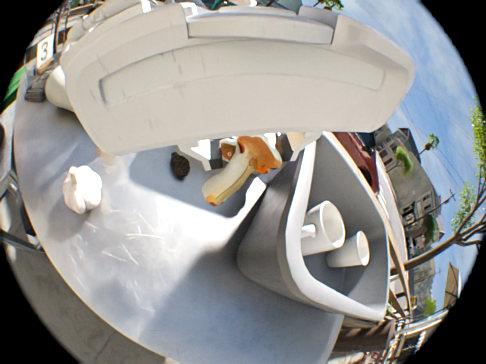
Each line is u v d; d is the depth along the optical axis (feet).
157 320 0.383
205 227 0.726
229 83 0.192
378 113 0.247
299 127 0.282
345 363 2.325
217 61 0.167
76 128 0.516
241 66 0.178
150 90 0.179
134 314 0.346
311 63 0.175
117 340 1.062
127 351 0.991
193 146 0.330
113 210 0.519
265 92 0.211
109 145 0.239
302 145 0.380
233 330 0.500
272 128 0.278
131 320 0.321
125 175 0.618
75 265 0.298
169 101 0.199
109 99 0.169
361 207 1.046
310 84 0.200
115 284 0.376
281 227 0.377
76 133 0.510
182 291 0.515
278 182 0.891
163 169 0.746
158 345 0.303
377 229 1.065
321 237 0.677
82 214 0.418
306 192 0.470
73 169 0.322
